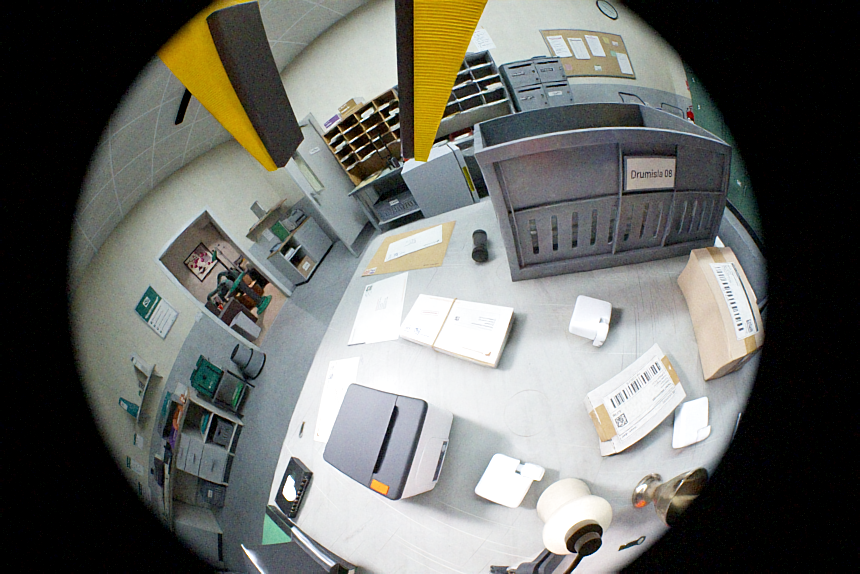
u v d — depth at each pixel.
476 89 1.587
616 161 0.177
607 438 0.128
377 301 0.595
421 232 0.745
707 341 0.085
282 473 0.314
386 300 0.579
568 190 0.248
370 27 1.052
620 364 0.206
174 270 2.988
